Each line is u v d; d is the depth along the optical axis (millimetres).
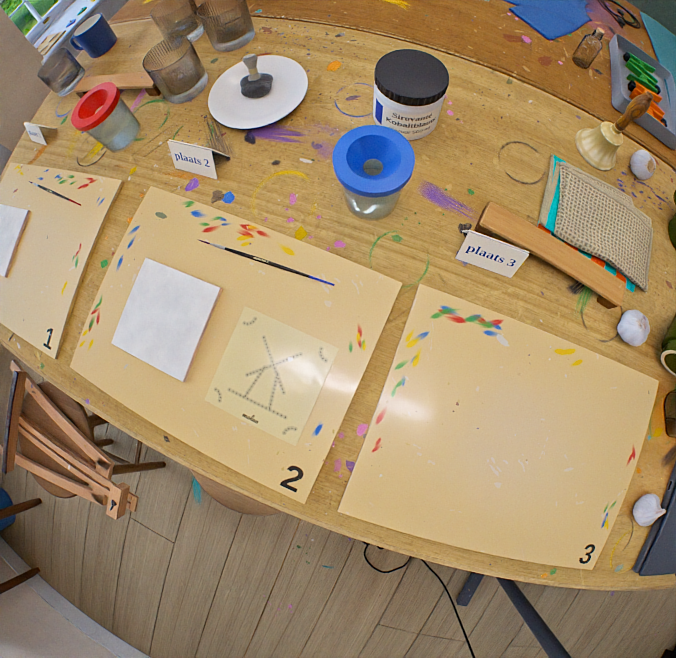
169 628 1054
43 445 660
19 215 455
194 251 440
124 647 1000
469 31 484
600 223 418
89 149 479
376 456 405
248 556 1093
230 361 421
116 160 473
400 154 354
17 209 457
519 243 407
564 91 466
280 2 506
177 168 464
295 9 501
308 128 465
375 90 398
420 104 380
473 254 419
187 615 1063
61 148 485
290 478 404
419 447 404
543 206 431
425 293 424
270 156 461
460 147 455
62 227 455
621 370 405
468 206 444
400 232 442
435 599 1054
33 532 1108
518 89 466
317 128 464
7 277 450
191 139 470
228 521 1110
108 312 435
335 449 415
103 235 457
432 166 452
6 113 878
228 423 414
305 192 453
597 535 379
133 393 421
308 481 403
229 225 442
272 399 414
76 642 844
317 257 433
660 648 897
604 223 418
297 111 469
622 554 379
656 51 474
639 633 952
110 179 460
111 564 1092
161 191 453
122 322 424
